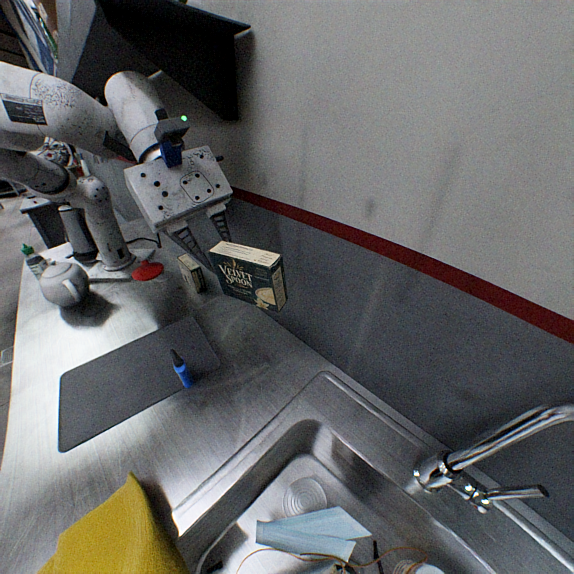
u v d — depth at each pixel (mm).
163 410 417
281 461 451
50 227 1724
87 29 219
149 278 562
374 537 377
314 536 332
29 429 360
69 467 321
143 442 367
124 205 1555
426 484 314
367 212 305
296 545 347
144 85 275
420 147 224
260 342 561
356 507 419
